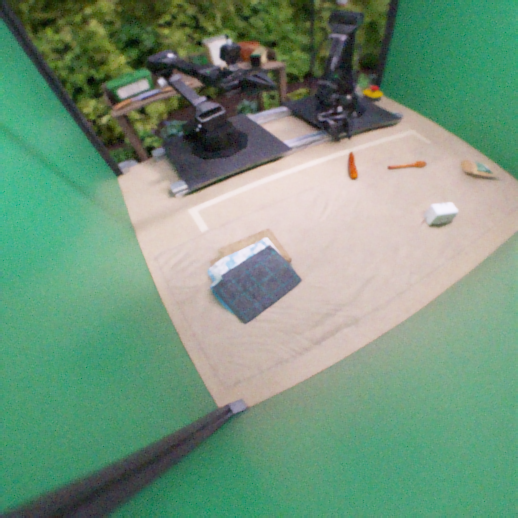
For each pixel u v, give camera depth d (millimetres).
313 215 722
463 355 116
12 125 265
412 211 707
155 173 882
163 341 472
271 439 164
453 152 841
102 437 171
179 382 413
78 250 342
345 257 650
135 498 118
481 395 68
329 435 118
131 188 855
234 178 824
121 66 1781
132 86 1152
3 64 266
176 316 609
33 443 109
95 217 479
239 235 708
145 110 2212
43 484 93
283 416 235
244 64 1339
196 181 769
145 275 618
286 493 72
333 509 51
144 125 2286
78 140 587
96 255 398
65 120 534
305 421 174
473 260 614
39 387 147
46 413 137
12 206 220
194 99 714
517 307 119
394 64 897
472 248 632
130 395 257
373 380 192
